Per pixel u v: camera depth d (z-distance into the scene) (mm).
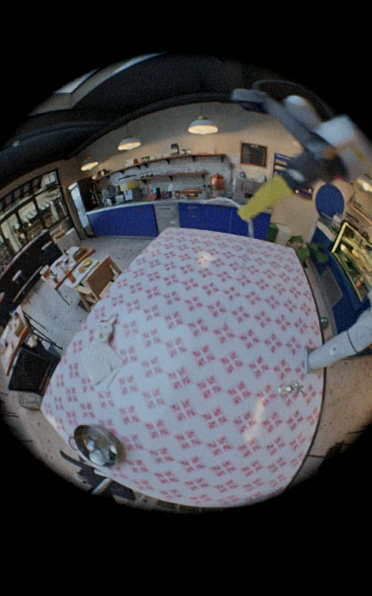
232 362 419
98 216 2739
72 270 1113
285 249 910
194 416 292
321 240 1605
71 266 1126
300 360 363
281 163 1264
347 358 691
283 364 373
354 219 1018
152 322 558
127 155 1929
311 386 267
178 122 1236
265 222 1745
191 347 474
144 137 1562
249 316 545
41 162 964
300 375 319
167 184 2332
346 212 1090
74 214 2908
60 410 209
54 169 1536
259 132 1014
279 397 286
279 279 685
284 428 184
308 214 1683
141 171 2204
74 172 2184
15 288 1513
